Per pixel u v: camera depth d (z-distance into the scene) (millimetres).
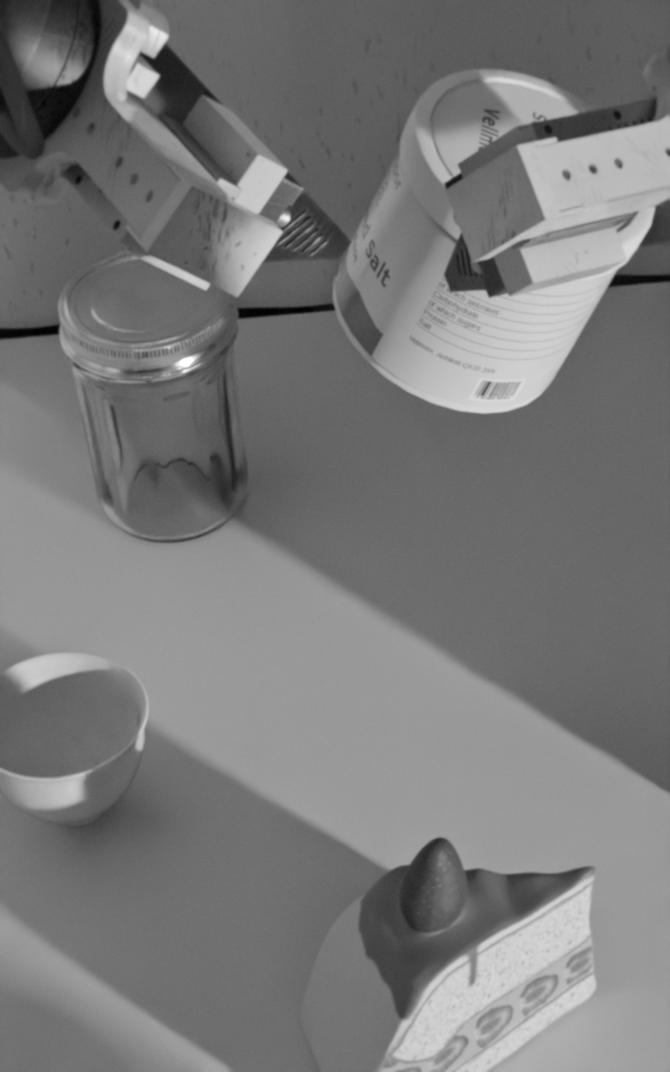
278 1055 1103
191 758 1218
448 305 927
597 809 1182
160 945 1146
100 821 1196
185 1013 1121
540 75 1362
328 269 1422
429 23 1339
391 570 1293
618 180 819
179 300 1261
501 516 1313
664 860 1160
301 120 1366
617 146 822
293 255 873
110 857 1181
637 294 1423
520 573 1286
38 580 1304
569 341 953
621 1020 1104
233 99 1359
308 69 1349
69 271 1420
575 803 1185
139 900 1164
